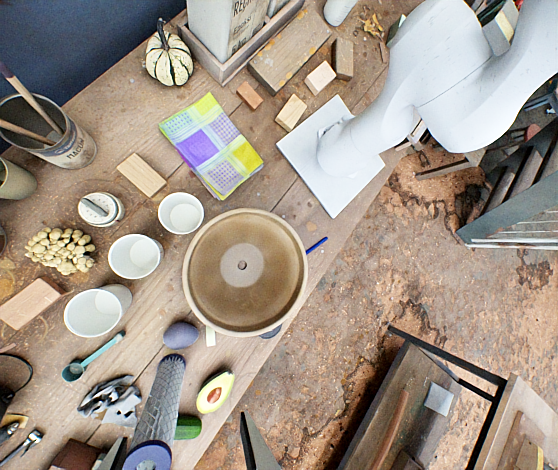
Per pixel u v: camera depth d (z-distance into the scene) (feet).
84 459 1.452
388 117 1.399
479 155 5.045
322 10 2.261
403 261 6.202
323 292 5.343
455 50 1.008
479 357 7.169
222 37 1.530
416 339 5.155
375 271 5.873
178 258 1.763
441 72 1.063
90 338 1.563
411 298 6.267
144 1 1.648
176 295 1.752
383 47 2.500
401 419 5.033
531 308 8.199
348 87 2.343
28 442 1.412
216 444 4.456
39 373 1.468
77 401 1.531
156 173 1.655
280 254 1.859
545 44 0.792
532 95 8.567
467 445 6.881
